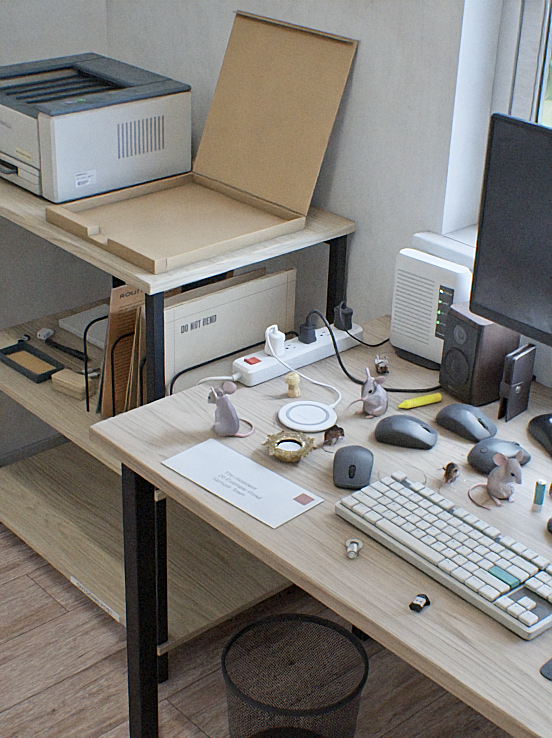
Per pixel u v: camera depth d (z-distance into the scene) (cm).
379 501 174.0
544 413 204.3
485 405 206.1
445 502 173.7
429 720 243.4
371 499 174.4
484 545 165.1
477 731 241.2
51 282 299.2
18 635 262.1
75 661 255.4
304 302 258.5
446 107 214.2
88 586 261.8
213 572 267.6
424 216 225.6
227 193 245.9
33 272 294.5
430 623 154.6
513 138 177.4
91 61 265.4
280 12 238.6
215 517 175.0
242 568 269.2
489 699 142.7
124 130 242.7
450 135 215.3
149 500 201.4
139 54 276.8
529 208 178.9
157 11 267.4
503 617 153.7
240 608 257.9
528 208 179.0
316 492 180.6
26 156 241.2
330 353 219.9
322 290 253.1
